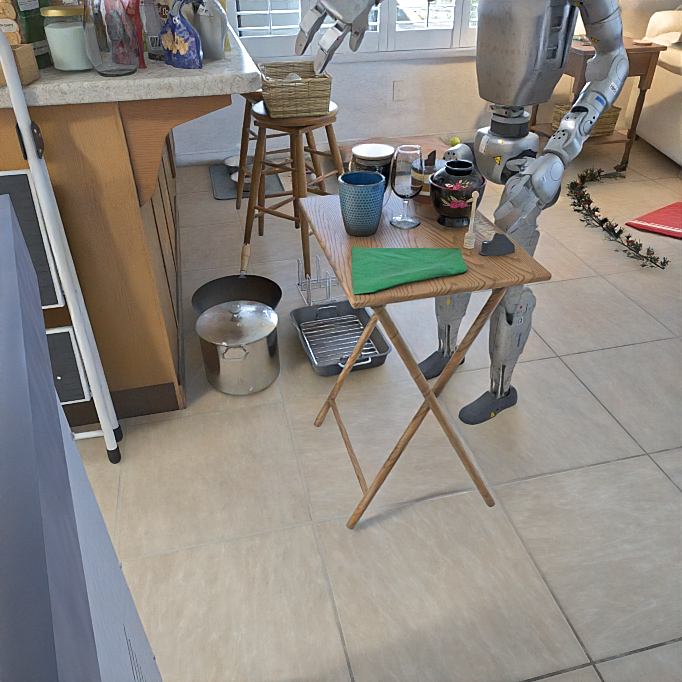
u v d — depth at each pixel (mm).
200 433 1675
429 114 3748
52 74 1275
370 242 1163
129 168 1346
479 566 1321
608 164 3537
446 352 1877
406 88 3624
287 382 1861
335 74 3481
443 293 1016
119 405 1698
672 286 2338
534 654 1160
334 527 1409
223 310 1805
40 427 291
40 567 208
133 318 1557
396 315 2178
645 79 3258
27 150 1208
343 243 1161
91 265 1451
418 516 1434
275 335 1797
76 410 1672
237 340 1700
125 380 1657
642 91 3306
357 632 1199
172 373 1680
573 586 1279
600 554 1344
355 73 3505
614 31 1167
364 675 1130
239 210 3000
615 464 1568
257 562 1333
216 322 1754
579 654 1160
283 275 2435
